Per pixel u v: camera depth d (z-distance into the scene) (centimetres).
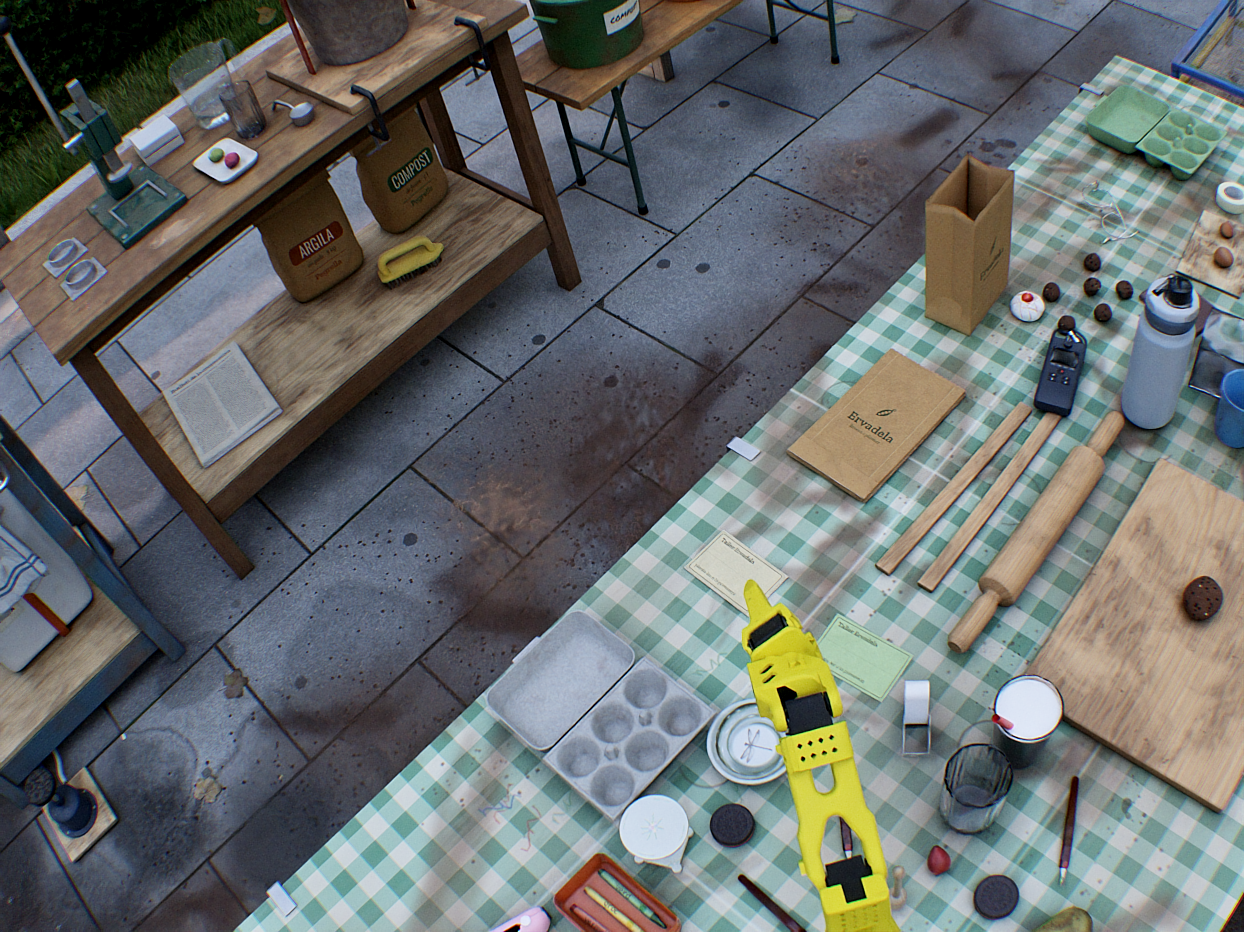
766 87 308.4
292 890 107.1
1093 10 312.5
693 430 231.7
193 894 181.8
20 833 194.7
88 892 184.2
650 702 114.6
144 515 246.5
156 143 193.5
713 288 257.8
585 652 120.1
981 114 284.3
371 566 224.4
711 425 231.7
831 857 100.4
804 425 134.8
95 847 190.8
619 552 215.7
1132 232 146.0
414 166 246.2
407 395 254.2
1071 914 88.1
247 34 384.6
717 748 108.8
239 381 230.2
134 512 247.8
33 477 214.4
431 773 113.9
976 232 126.0
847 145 284.3
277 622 219.5
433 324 238.4
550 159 303.7
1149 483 117.8
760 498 129.2
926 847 99.1
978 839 98.4
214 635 220.1
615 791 108.8
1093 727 101.3
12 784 193.7
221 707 208.2
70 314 168.9
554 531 222.0
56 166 351.1
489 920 102.1
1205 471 118.9
